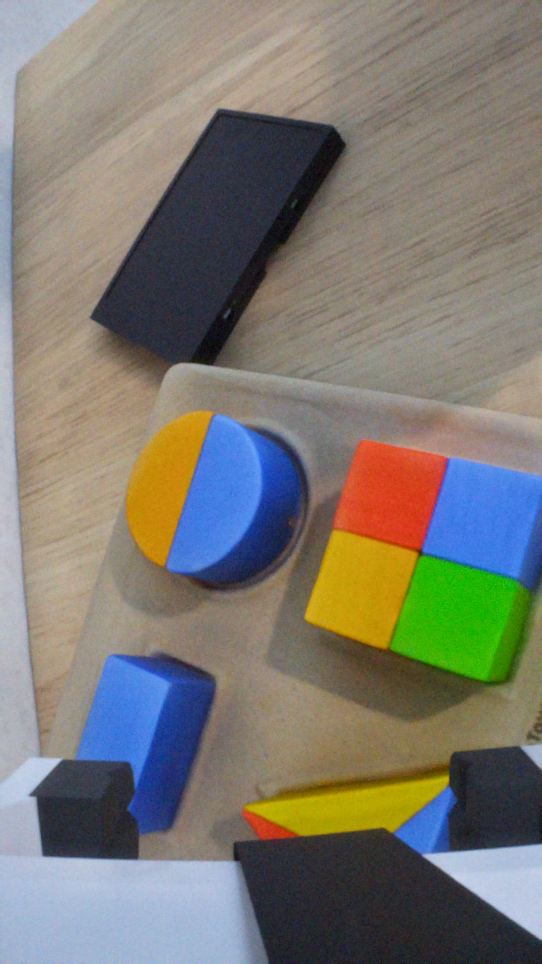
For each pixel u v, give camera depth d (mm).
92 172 355
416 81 255
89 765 94
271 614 216
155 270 289
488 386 212
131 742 198
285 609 214
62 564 292
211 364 273
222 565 203
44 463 314
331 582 182
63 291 340
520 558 161
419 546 173
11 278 375
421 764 183
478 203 228
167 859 212
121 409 295
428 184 240
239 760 209
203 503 205
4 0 476
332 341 246
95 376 309
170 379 256
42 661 286
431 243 234
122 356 303
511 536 163
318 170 262
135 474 220
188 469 211
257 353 263
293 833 171
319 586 183
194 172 292
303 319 255
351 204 256
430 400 208
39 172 386
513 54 234
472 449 198
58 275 346
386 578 175
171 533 208
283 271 266
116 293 299
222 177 282
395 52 264
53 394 323
